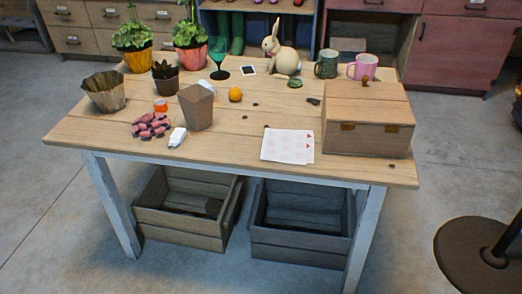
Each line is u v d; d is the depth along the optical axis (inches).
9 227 70.39
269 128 44.83
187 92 44.47
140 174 81.46
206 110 43.74
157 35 111.00
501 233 66.09
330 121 38.46
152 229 65.16
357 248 50.01
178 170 71.99
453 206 72.91
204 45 55.59
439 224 69.52
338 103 40.22
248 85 53.36
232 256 64.85
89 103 50.32
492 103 101.56
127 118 47.36
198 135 44.33
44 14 113.68
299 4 102.65
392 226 69.37
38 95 108.51
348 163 40.07
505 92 105.96
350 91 42.14
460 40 92.57
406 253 64.72
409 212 71.93
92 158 48.40
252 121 46.41
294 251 60.79
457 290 59.15
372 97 41.09
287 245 60.02
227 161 40.66
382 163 39.98
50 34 118.13
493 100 102.74
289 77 55.02
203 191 74.44
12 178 81.00
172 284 60.78
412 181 37.78
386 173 38.76
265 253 62.66
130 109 48.98
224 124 46.00
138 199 63.71
